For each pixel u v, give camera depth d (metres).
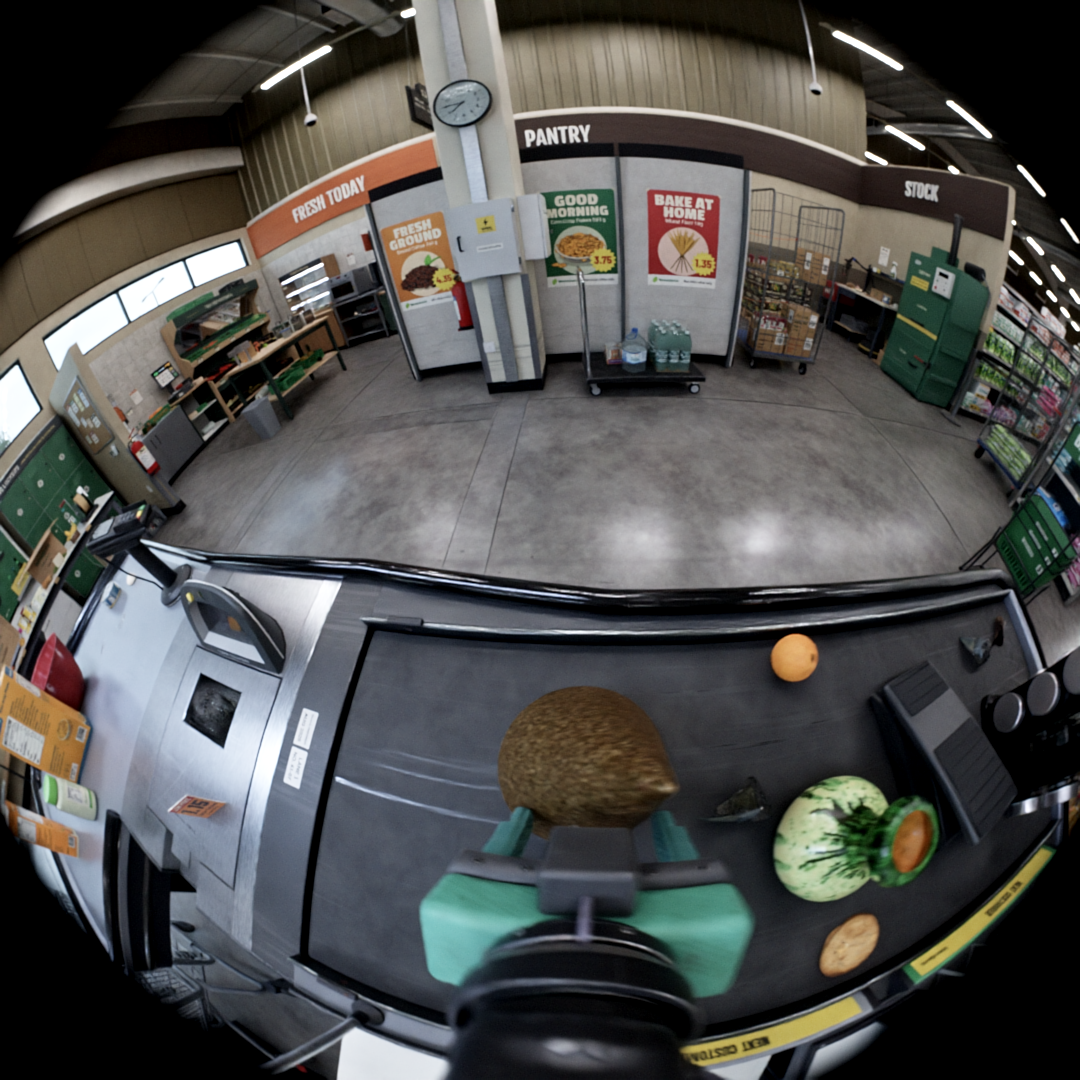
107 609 0.507
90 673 0.359
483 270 1.811
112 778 0.210
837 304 3.469
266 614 0.426
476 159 1.256
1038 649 0.168
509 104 1.092
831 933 0.109
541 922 0.064
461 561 1.581
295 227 3.445
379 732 0.331
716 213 1.706
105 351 1.632
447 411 2.593
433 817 0.268
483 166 1.320
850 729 0.259
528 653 0.384
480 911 0.068
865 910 0.110
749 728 0.292
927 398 2.286
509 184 1.427
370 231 1.932
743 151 2.363
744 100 1.665
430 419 2.544
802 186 2.504
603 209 1.843
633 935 0.053
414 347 2.873
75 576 1.488
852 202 2.343
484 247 1.686
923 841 0.086
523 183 1.714
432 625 0.392
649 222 1.877
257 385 4.189
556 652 0.381
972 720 0.156
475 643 0.398
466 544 1.646
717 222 1.763
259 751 0.308
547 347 2.837
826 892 0.122
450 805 0.276
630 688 0.344
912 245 1.798
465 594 0.433
